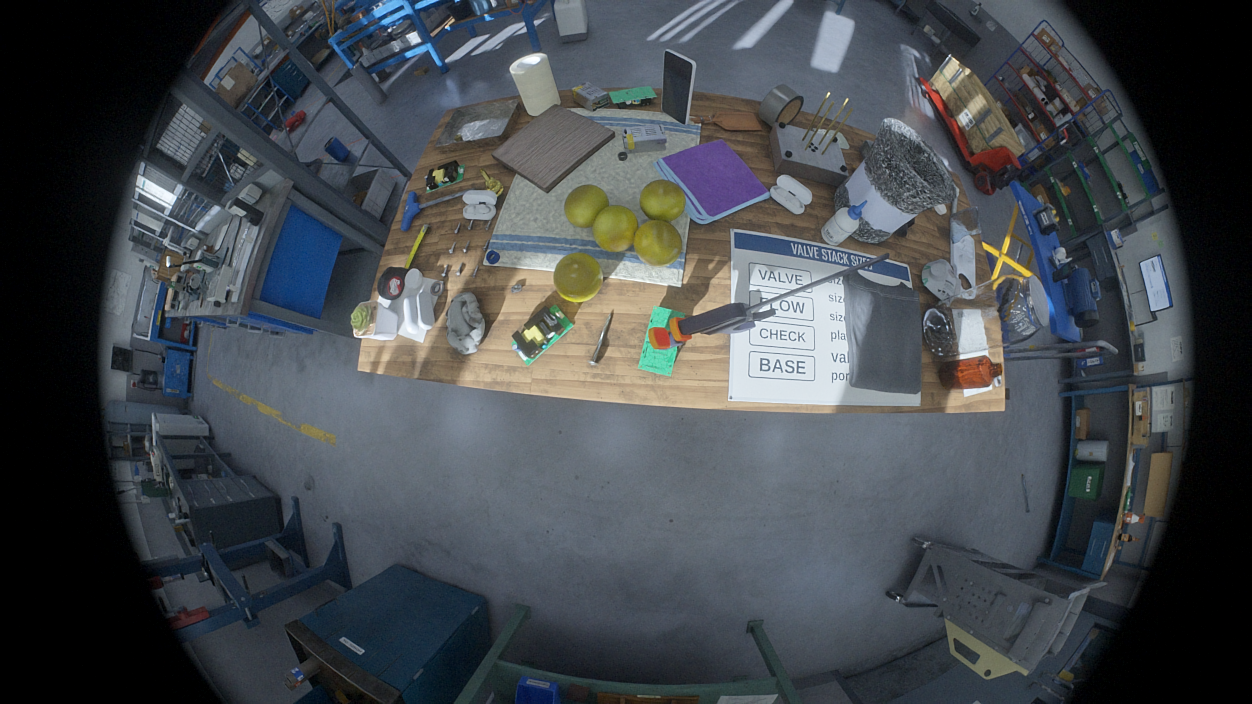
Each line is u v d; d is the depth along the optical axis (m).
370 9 0.845
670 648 1.152
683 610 1.190
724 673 1.114
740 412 1.329
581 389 0.492
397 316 0.505
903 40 2.015
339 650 0.448
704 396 0.489
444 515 1.256
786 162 0.517
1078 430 1.021
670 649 1.151
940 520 1.212
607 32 1.774
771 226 0.533
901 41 1.998
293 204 0.694
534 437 1.318
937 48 1.789
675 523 1.260
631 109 0.581
